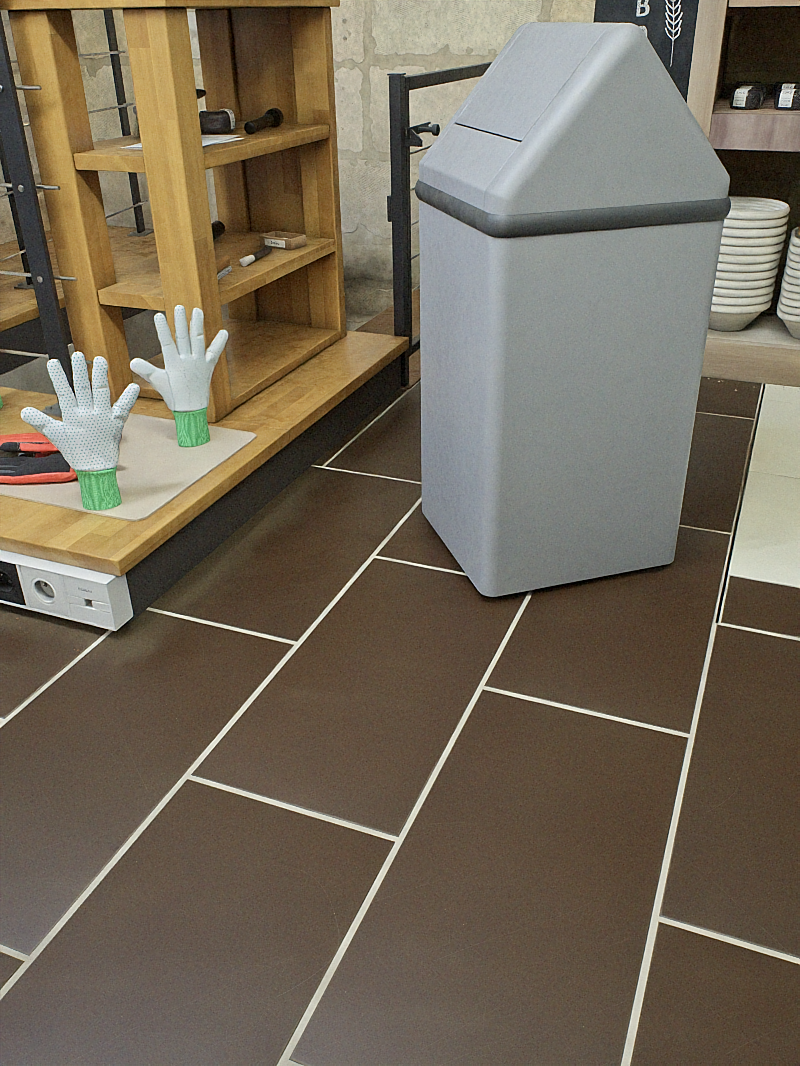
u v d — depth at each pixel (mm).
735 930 1003
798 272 2340
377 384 2315
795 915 1019
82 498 1562
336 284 2309
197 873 1080
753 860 1085
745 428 2197
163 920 1024
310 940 1000
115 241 3455
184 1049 896
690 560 1676
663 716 1308
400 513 1849
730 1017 917
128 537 1490
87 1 1563
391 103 2138
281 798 1181
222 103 2200
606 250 1317
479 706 1332
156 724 1308
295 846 1113
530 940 996
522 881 1063
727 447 2104
